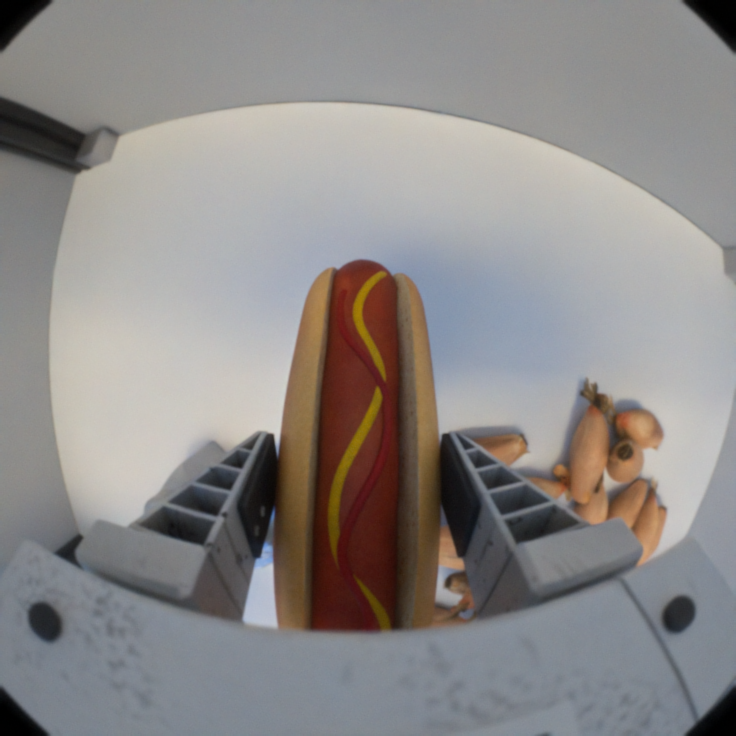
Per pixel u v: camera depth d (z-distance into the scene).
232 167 0.234
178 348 0.259
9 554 0.151
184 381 0.263
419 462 0.084
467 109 0.204
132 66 0.118
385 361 0.097
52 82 0.075
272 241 0.242
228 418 0.265
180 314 0.255
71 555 0.262
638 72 0.076
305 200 0.236
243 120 0.226
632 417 0.217
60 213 0.235
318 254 0.242
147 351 0.261
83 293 0.257
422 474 0.083
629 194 0.215
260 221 0.240
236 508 0.063
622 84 0.098
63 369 0.272
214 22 0.100
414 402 0.091
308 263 0.244
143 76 0.138
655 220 0.216
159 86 0.161
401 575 0.078
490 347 0.246
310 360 0.093
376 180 0.231
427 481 0.083
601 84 0.110
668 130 0.110
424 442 0.086
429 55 0.144
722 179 0.107
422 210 0.233
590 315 0.237
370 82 0.188
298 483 0.079
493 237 0.233
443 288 0.242
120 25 0.061
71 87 0.101
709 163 0.105
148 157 0.233
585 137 0.183
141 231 0.245
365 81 0.187
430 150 0.225
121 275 0.252
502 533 0.053
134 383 0.267
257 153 0.231
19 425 0.220
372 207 0.235
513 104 0.178
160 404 0.268
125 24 0.063
